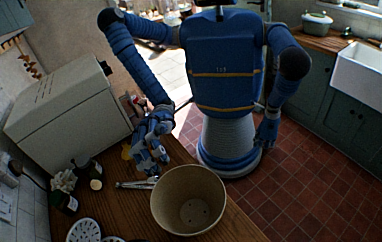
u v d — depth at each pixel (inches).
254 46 34.25
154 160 17.71
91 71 21.62
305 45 46.89
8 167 16.35
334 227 41.44
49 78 25.00
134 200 21.67
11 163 16.55
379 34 39.69
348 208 43.72
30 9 40.15
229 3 28.26
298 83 21.70
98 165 24.24
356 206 43.29
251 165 56.56
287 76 20.19
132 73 25.37
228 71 37.58
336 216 43.33
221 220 18.39
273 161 61.13
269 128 39.19
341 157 55.86
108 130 26.46
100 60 64.13
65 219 20.73
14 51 33.27
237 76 38.01
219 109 43.85
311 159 58.32
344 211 43.53
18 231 14.24
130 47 23.77
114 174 24.96
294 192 51.87
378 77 32.73
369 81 35.34
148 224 19.27
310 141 63.52
